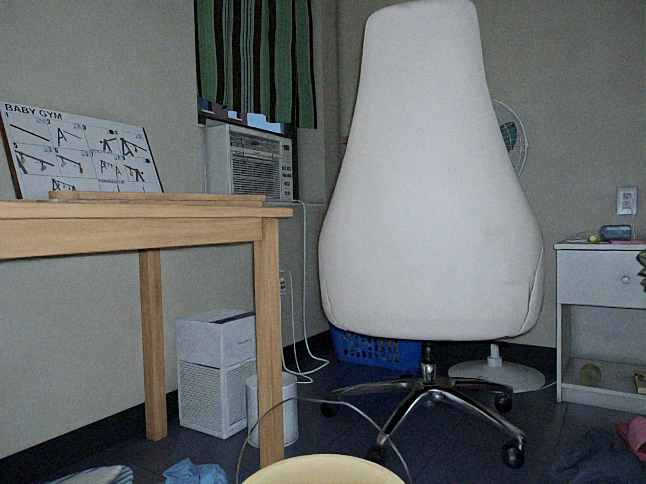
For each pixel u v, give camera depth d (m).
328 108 2.557
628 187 1.927
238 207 1.069
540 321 2.141
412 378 1.592
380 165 1.203
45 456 1.301
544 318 2.131
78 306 1.381
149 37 1.583
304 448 1.431
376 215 1.215
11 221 0.709
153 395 1.492
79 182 1.268
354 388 1.619
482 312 1.201
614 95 1.941
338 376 2.089
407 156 1.176
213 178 2.037
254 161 2.138
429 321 1.228
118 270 1.491
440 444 1.436
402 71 1.183
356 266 1.268
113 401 1.479
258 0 2.121
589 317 2.012
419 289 1.211
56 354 1.328
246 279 2.003
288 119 2.345
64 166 1.251
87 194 0.962
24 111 1.219
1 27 1.205
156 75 1.608
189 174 1.734
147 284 1.478
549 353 2.125
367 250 1.241
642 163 1.901
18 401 1.245
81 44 1.384
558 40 2.041
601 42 1.956
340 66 2.637
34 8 1.272
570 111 2.031
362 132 1.234
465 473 1.270
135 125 1.540
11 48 1.225
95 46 1.421
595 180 1.994
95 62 1.421
